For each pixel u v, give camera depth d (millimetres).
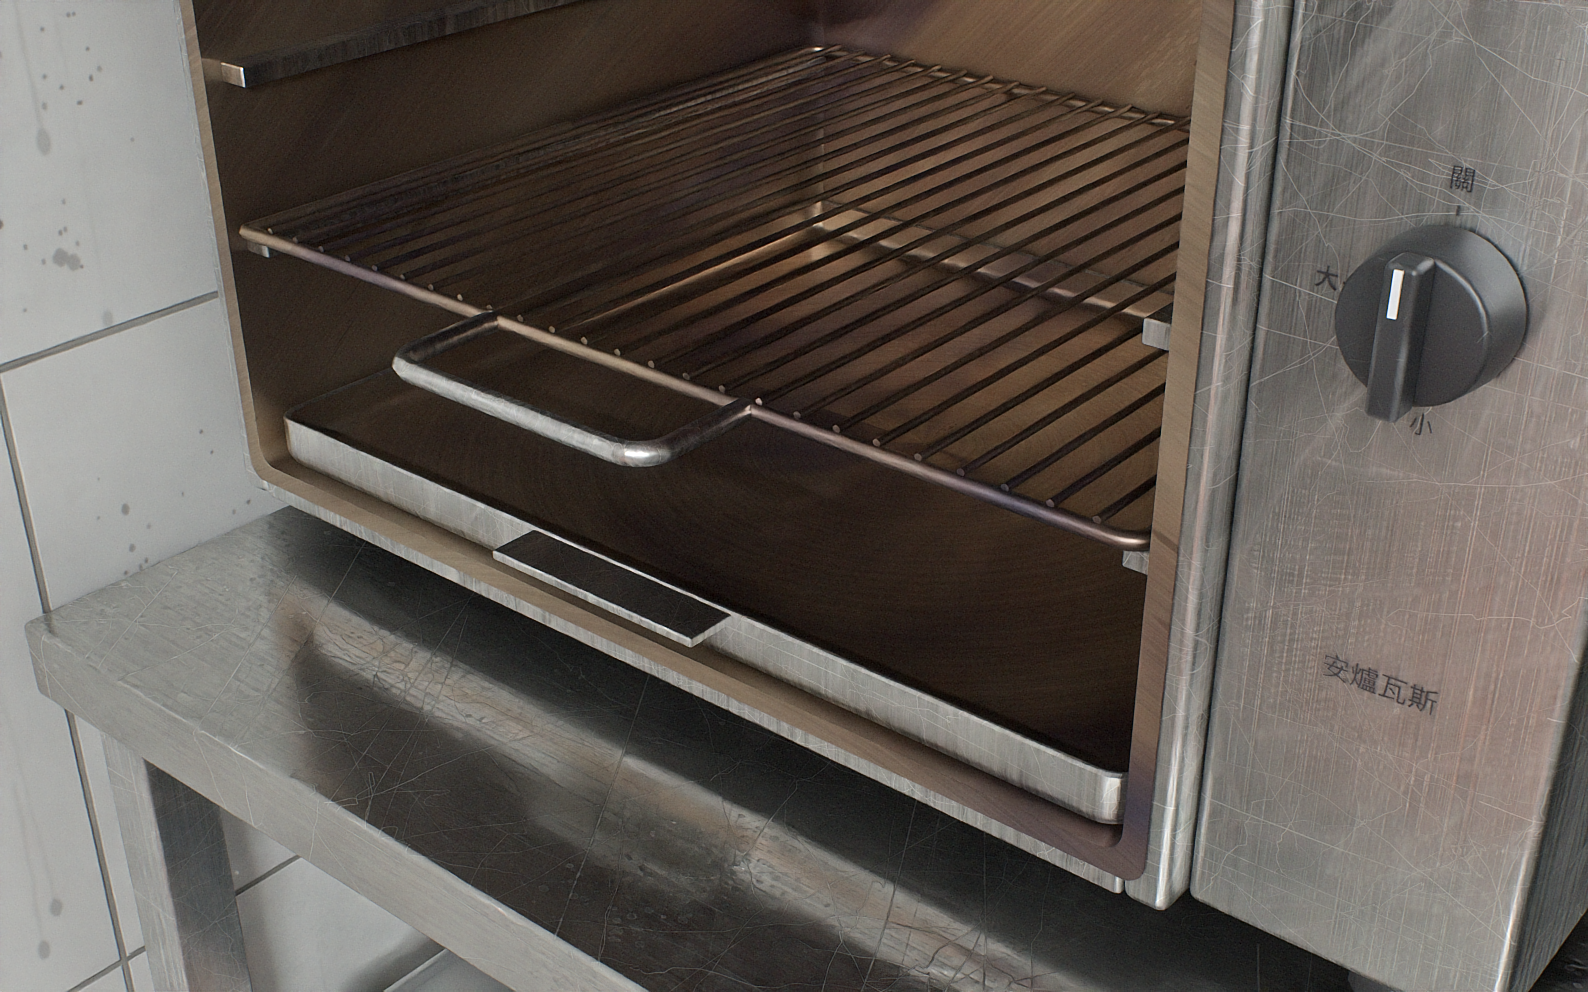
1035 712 658
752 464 823
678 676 704
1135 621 710
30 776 833
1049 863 650
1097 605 720
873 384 895
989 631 704
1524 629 493
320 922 1001
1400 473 499
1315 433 510
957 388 891
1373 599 518
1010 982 599
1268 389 515
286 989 997
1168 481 531
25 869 846
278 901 973
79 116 757
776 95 940
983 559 751
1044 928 621
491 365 912
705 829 667
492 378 902
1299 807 560
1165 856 585
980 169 837
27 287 762
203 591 810
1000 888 639
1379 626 520
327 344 841
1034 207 983
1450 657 510
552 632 781
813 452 833
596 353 669
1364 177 475
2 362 763
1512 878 523
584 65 910
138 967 914
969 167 1000
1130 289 960
